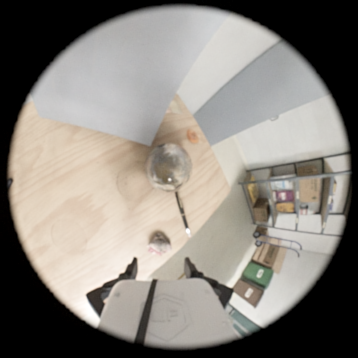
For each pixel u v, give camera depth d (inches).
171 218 9.51
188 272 4.32
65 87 2.77
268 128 45.83
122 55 2.57
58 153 5.07
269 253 72.72
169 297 2.06
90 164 6.53
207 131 41.92
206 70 15.57
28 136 3.26
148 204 8.62
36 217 3.47
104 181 7.02
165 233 9.01
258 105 21.39
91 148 6.62
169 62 3.23
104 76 3.20
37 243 3.01
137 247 7.55
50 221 4.18
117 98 4.48
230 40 8.02
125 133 6.82
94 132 6.77
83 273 4.62
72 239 4.94
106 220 6.70
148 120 6.15
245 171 74.33
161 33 2.00
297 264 43.40
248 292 45.63
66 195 5.27
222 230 53.93
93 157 6.69
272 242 79.64
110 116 5.39
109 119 5.56
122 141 8.01
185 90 20.86
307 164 34.87
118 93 4.23
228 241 56.33
